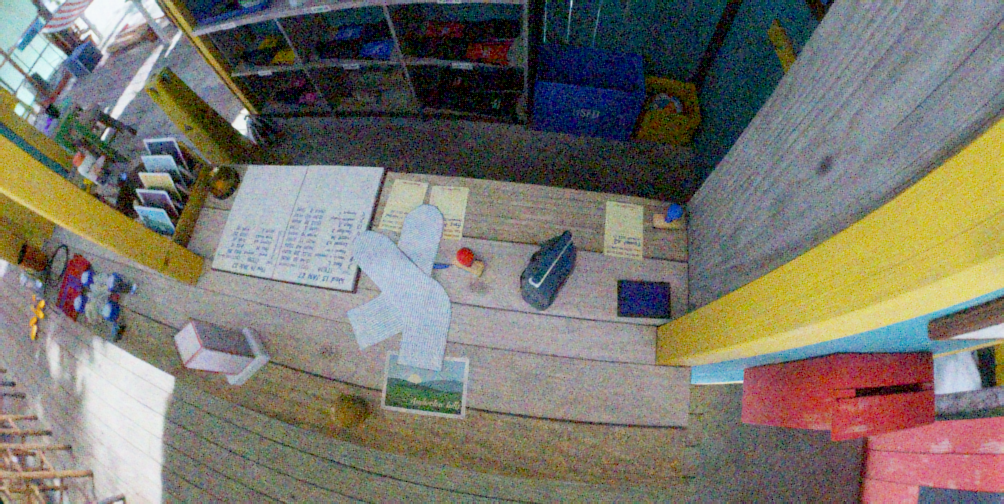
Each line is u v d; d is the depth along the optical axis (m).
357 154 1.895
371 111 1.896
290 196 0.742
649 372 0.605
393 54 1.560
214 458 1.316
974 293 0.123
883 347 0.315
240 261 0.690
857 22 0.231
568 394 0.598
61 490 0.917
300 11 1.233
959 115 0.137
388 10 1.269
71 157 0.820
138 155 2.043
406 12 1.432
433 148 1.888
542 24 1.613
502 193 0.737
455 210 0.724
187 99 1.172
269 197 0.744
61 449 1.136
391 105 1.882
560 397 0.596
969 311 0.148
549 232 0.704
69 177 0.797
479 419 0.586
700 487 1.266
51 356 1.448
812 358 0.409
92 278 0.680
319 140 1.947
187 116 1.193
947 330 0.166
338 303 0.663
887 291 0.167
